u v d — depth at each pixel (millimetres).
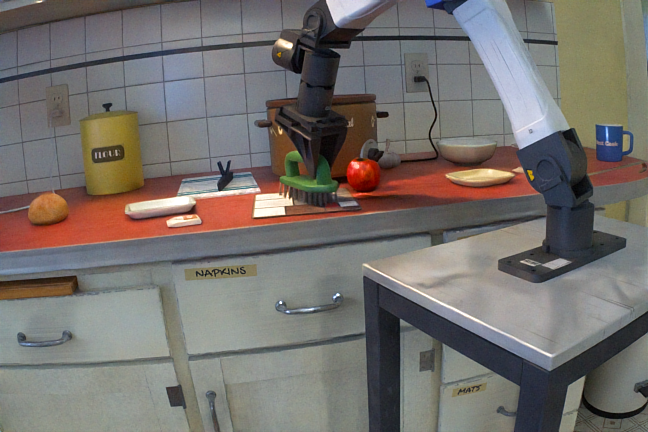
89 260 769
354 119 1092
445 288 565
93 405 849
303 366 911
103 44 1279
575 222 583
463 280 583
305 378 925
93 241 782
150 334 839
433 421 1025
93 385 834
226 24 1344
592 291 512
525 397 429
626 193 974
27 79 1244
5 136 1259
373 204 921
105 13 1262
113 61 1294
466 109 1539
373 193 1010
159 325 839
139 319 830
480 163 1263
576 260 581
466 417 1019
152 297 828
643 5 2781
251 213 909
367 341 684
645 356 1446
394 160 1253
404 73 1477
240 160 1428
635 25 1612
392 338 667
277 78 1405
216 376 879
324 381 935
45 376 810
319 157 910
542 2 1525
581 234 585
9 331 780
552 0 1540
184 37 1327
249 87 1394
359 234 856
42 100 1268
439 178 1121
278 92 1413
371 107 1129
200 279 839
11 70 1226
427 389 979
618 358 1484
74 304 800
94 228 866
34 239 810
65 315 799
